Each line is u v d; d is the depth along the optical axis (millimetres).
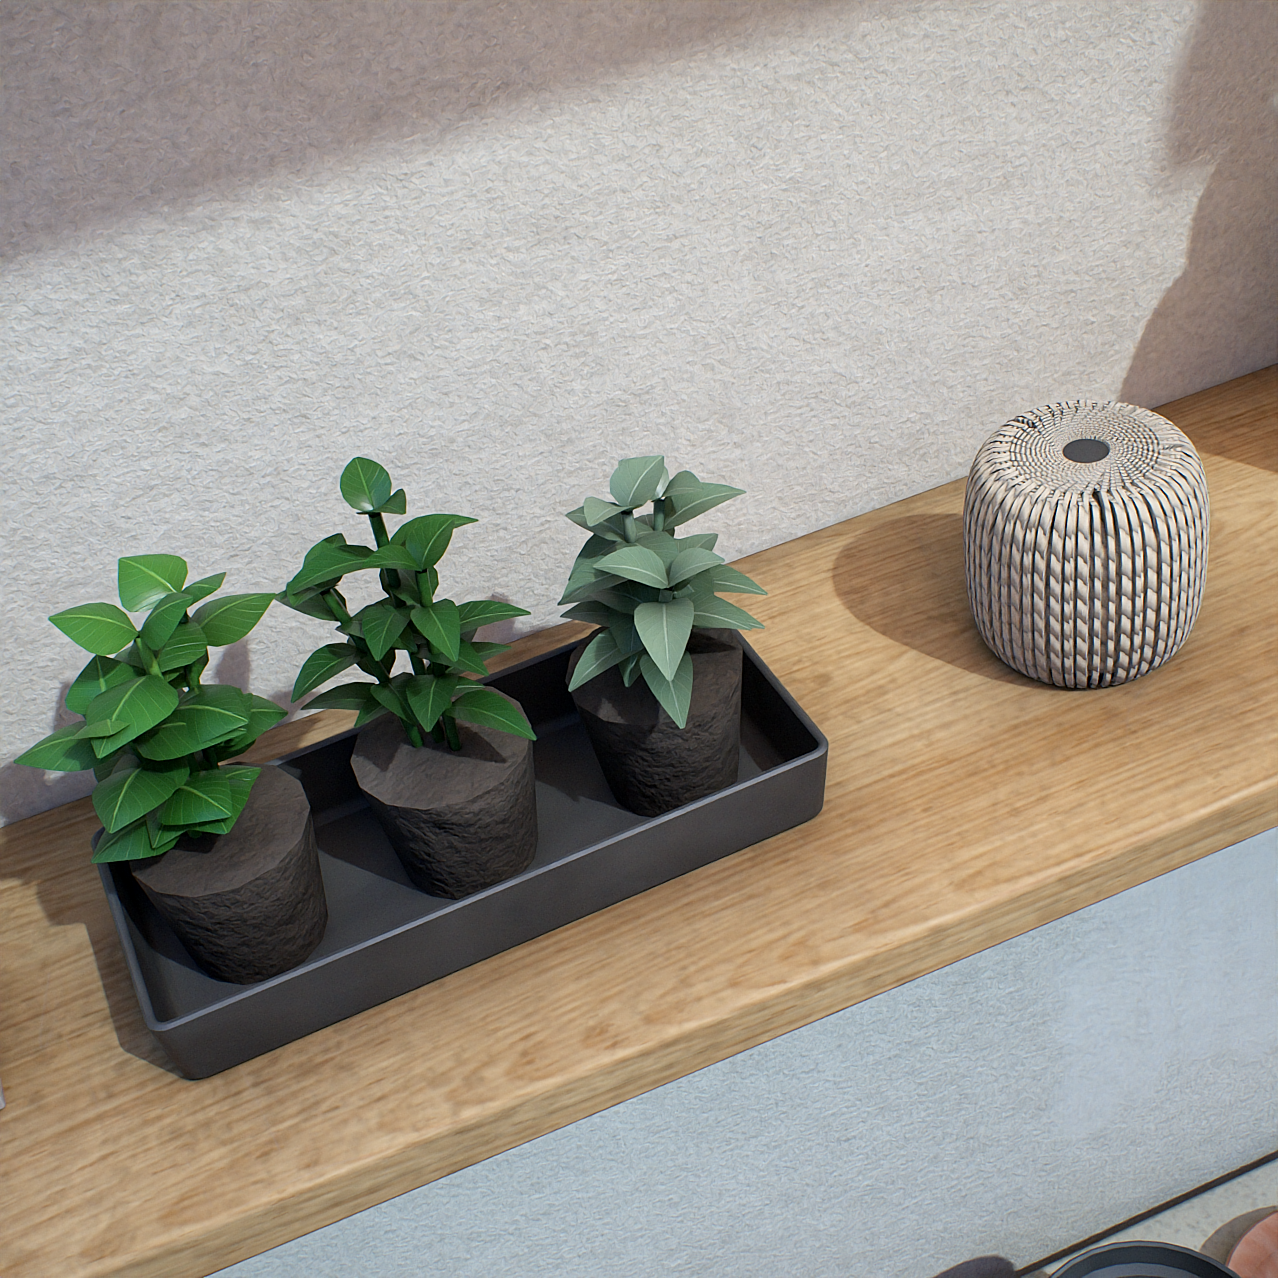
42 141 507
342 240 556
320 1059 529
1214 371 718
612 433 631
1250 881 923
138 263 536
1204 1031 986
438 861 549
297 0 511
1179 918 918
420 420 600
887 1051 890
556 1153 840
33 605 586
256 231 544
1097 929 898
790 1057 864
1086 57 616
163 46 505
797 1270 971
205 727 498
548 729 615
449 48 535
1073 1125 991
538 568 651
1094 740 581
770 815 560
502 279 583
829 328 639
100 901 590
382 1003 542
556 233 581
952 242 638
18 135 504
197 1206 497
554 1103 516
